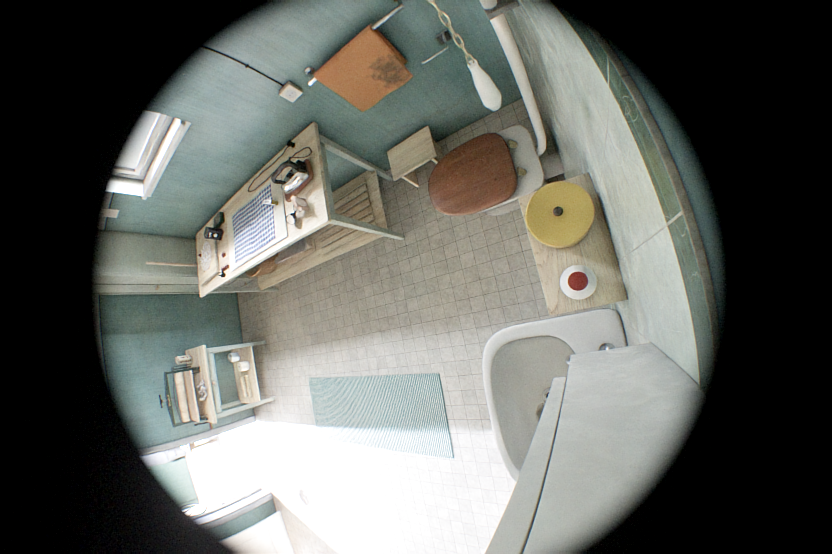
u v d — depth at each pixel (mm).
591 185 586
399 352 2136
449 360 1906
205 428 2851
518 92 1574
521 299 1650
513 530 124
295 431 2888
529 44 723
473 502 1790
